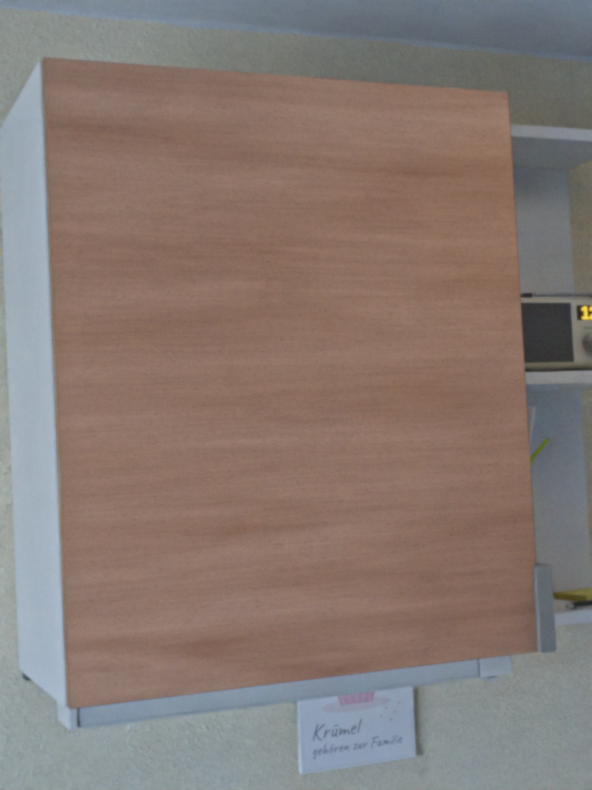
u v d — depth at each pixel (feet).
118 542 4.468
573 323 5.936
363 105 4.959
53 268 4.446
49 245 4.481
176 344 4.599
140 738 5.518
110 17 5.689
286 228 4.797
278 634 4.673
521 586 5.083
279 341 4.755
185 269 4.632
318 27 6.024
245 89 4.772
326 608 4.754
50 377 4.495
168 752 5.561
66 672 4.398
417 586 4.906
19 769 5.313
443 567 4.955
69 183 4.488
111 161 4.553
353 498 4.827
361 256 4.910
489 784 6.159
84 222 4.500
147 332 4.561
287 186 4.811
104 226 4.527
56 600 4.501
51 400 4.489
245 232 4.732
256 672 4.631
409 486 4.922
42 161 4.529
